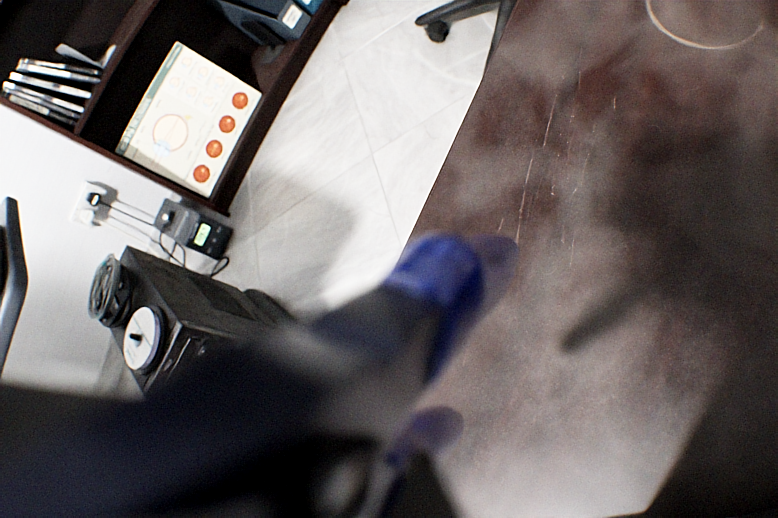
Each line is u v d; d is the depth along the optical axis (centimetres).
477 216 21.2
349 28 161.3
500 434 17.6
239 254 153.2
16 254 52.0
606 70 19.5
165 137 143.3
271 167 158.2
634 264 16.7
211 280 123.6
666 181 16.7
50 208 140.3
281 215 147.3
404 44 141.9
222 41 164.9
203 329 86.7
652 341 15.5
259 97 160.3
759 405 12.5
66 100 130.3
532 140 20.7
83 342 162.3
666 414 14.4
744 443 12.4
